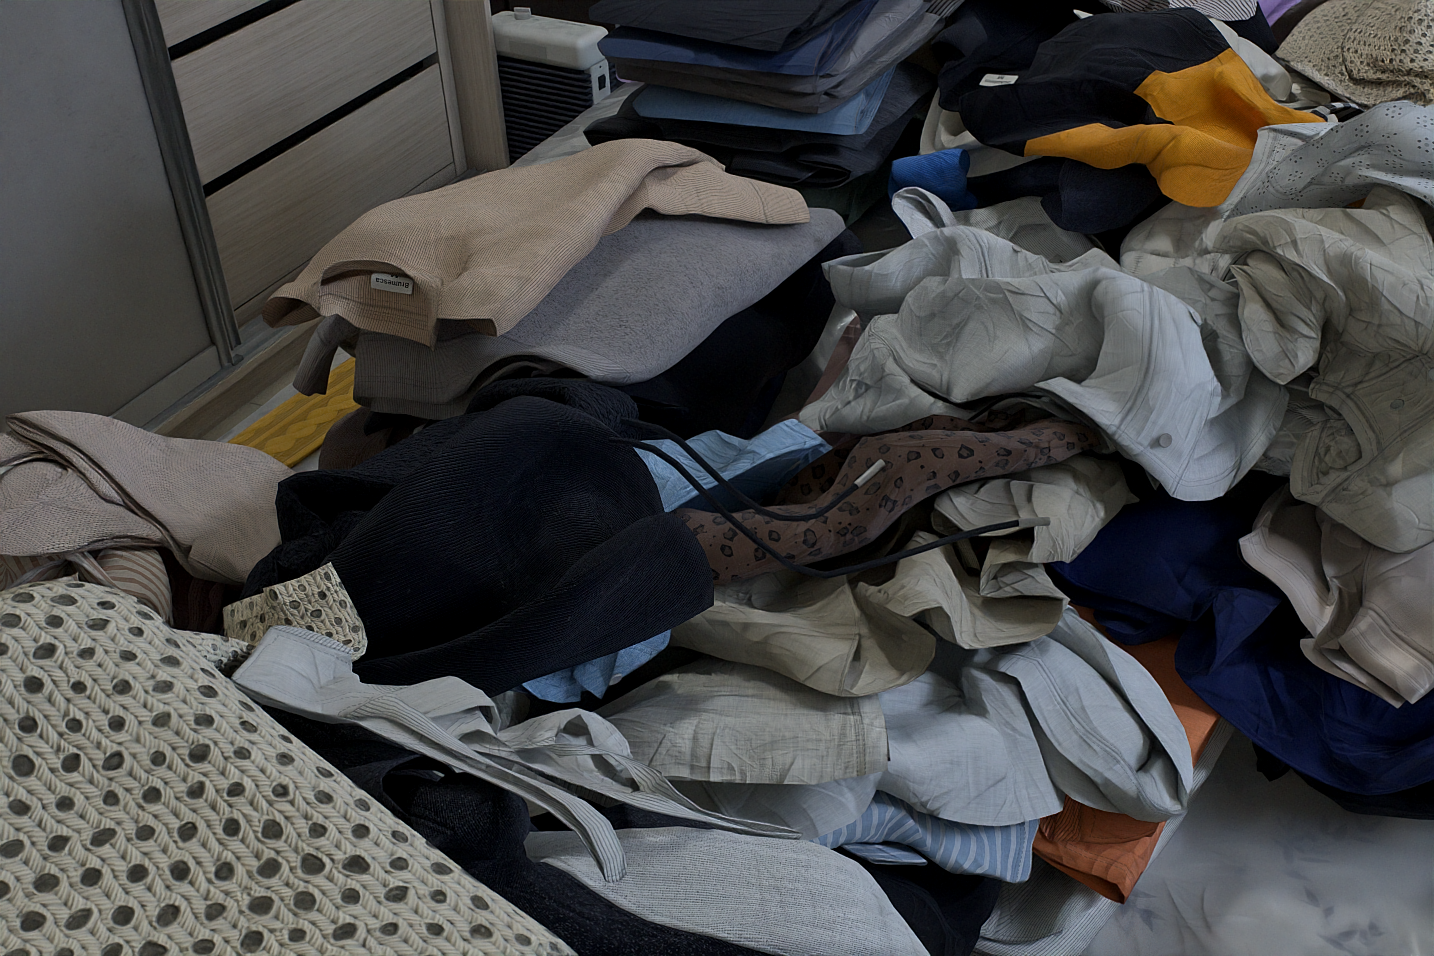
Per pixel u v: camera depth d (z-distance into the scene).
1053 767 0.964
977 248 1.352
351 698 0.714
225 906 0.451
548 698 0.918
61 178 2.334
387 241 1.291
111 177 2.424
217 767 0.481
